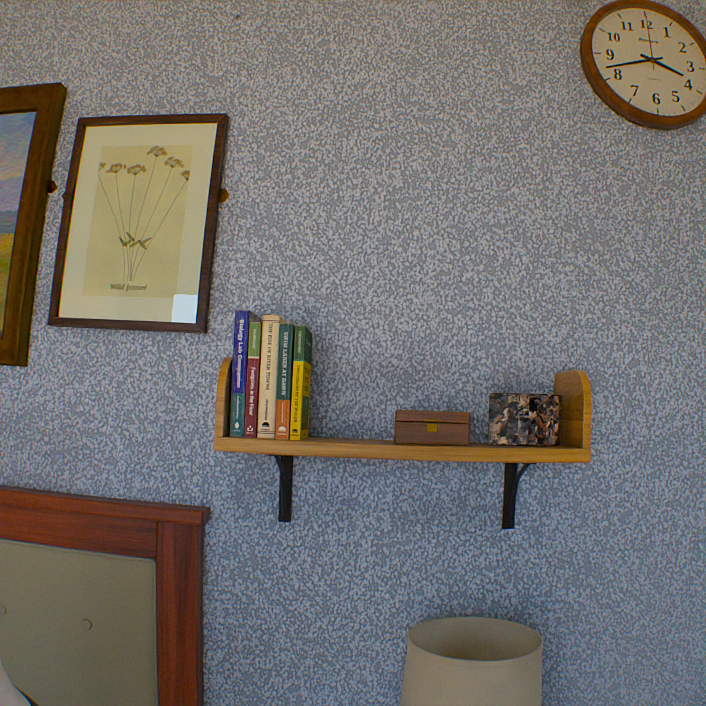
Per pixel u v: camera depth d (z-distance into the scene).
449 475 1.102
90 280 1.132
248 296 1.139
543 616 1.073
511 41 1.190
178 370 1.125
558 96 1.177
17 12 1.215
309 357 1.063
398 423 0.982
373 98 1.179
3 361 1.092
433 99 1.177
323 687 1.063
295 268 1.143
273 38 1.195
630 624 1.069
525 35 1.193
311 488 1.103
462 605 1.078
